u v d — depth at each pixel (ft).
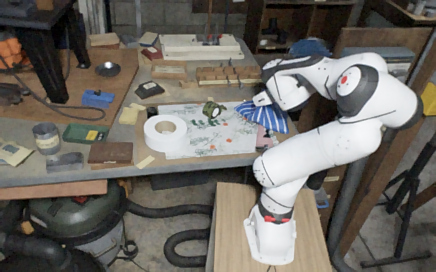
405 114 2.668
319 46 6.755
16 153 3.791
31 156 4.013
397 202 6.693
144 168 4.031
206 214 7.249
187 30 10.511
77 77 5.203
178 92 5.263
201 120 4.795
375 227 7.484
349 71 2.623
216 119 4.841
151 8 9.862
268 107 4.799
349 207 5.599
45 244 3.983
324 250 4.054
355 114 2.651
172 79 5.521
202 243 6.811
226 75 5.472
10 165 3.883
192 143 4.424
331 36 10.896
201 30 10.589
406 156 9.355
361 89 2.517
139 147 4.285
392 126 2.787
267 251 3.846
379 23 10.710
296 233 4.195
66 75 5.105
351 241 6.387
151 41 6.158
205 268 6.028
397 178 6.625
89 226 5.026
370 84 2.506
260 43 10.101
